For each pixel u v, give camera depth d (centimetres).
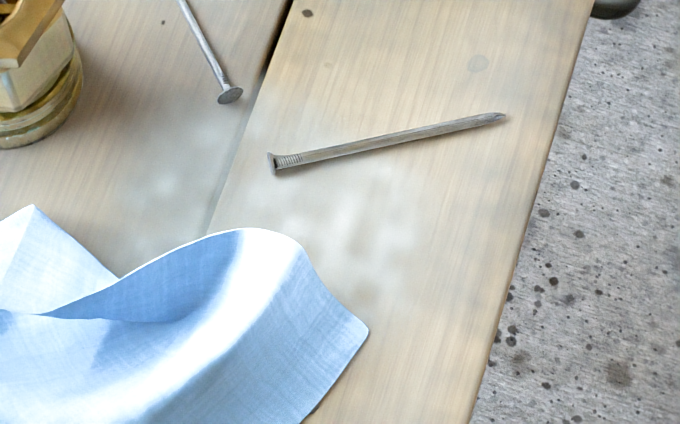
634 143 148.9
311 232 54.5
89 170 55.0
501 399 139.5
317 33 57.3
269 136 55.8
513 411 139.2
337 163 55.5
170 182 54.9
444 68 57.0
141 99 56.1
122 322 52.7
